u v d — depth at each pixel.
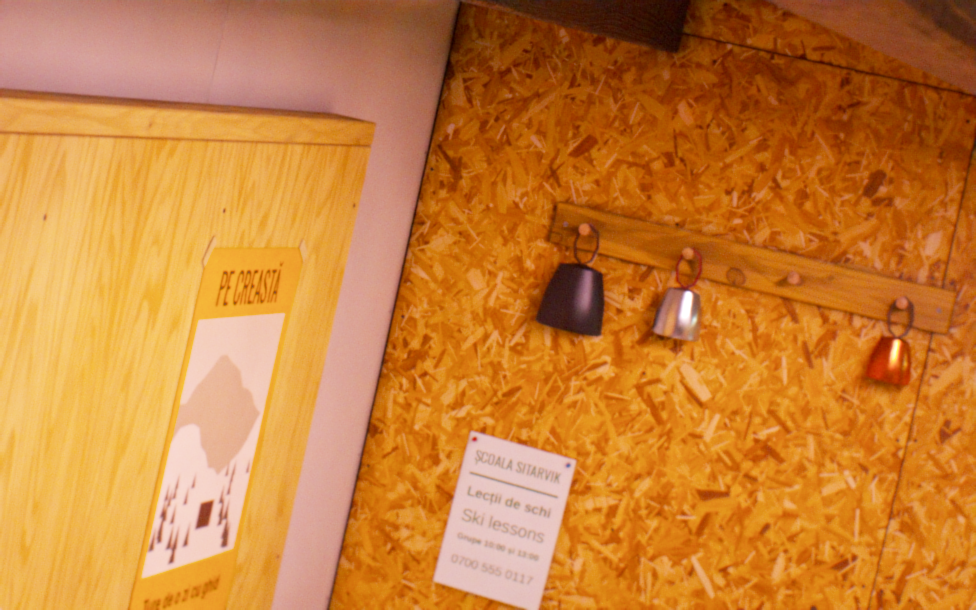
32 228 3.090
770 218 4.826
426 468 4.969
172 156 3.485
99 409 3.417
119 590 3.628
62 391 3.282
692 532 4.826
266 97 4.051
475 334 4.960
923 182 4.755
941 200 4.744
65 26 3.264
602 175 4.915
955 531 4.698
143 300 3.491
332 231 4.245
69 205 3.184
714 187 4.857
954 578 4.693
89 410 3.383
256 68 3.979
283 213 3.985
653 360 4.867
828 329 4.784
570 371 4.907
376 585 4.980
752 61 4.854
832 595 4.749
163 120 3.427
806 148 4.817
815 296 4.773
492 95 4.981
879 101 4.786
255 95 4.000
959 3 0.934
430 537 4.958
